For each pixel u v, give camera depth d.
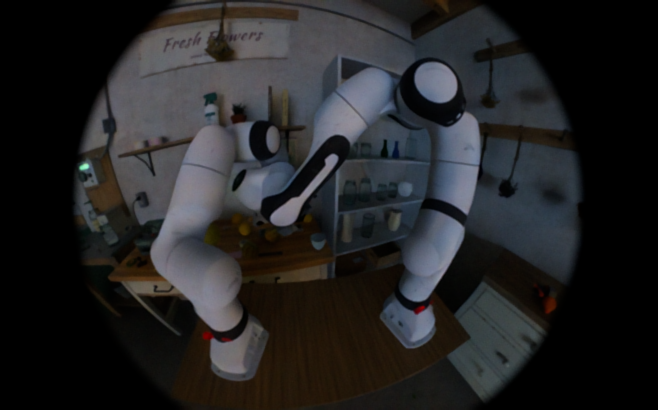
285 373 0.261
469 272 0.862
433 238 0.246
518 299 0.310
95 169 0.425
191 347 0.258
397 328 0.378
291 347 0.336
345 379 0.253
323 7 0.625
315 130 0.276
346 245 1.231
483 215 0.771
